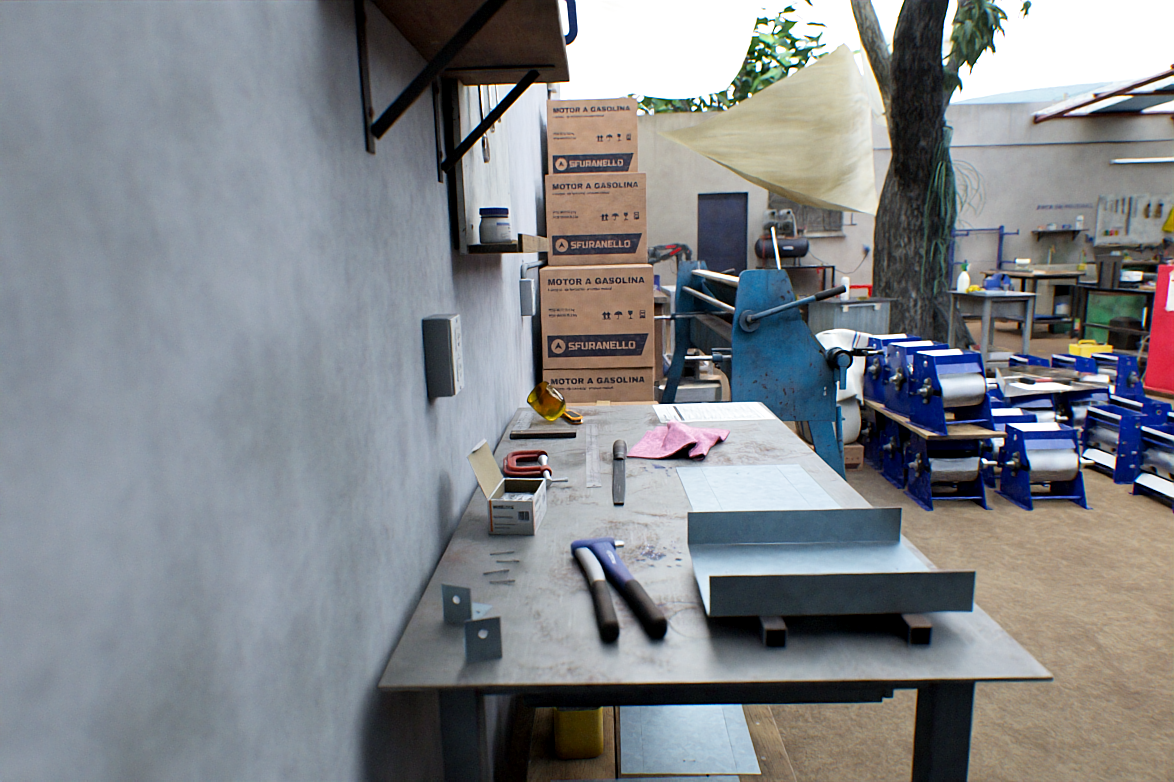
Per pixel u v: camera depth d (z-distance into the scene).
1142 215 11.699
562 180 3.054
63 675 0.349
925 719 0.830
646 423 1.862
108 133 0.391
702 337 4.295
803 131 8.893
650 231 11.911
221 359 0.502
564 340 2.760
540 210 3.366
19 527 0.325
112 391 0.389
